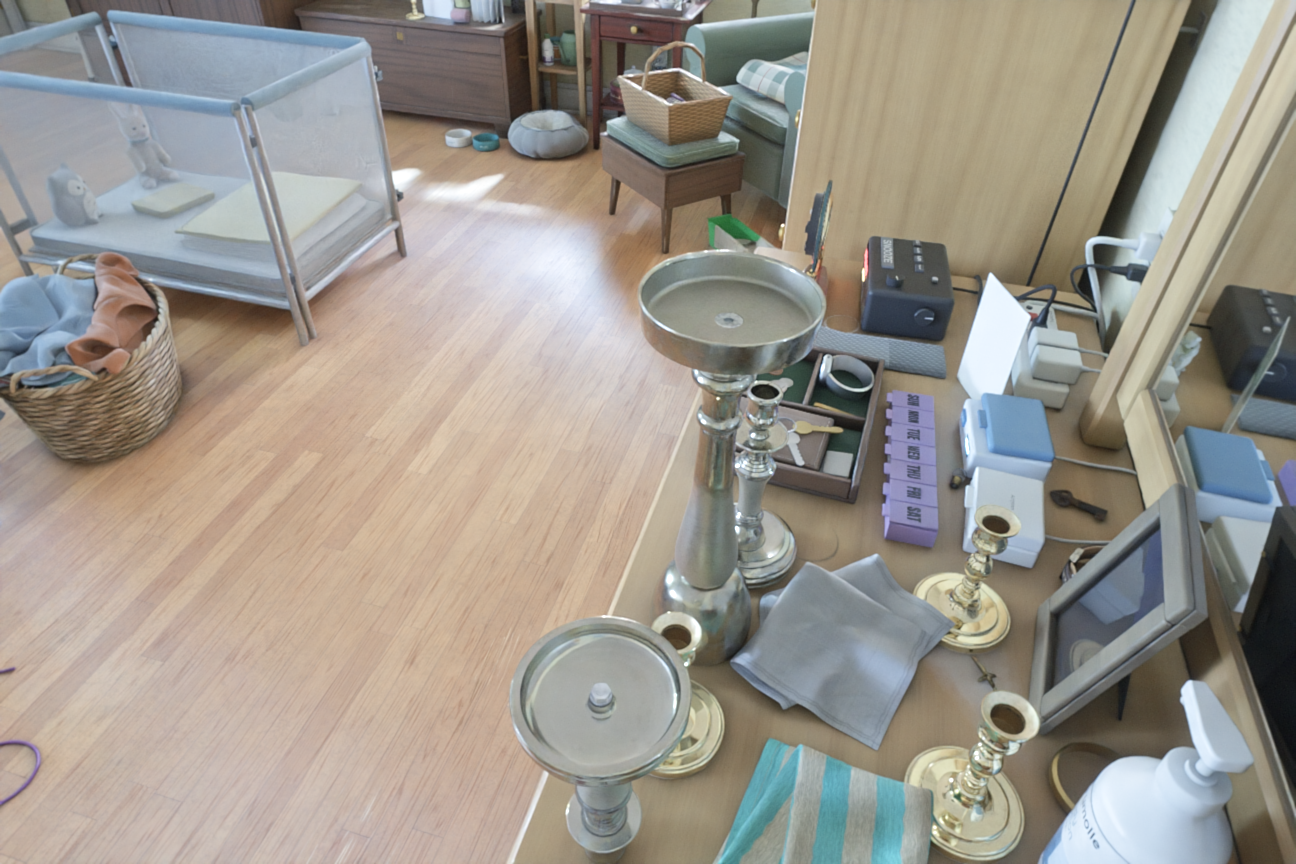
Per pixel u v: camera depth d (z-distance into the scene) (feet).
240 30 8.536
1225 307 2.225
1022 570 2.538
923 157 3.967
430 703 5.123
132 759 4.790
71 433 6.458
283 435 7.087
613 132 9.841
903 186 4.077
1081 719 2.142
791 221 4.348
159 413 6.996
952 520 2.700
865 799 1.916
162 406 6.997
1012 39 3.566
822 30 3.748
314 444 7.006
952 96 3.768
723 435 1.835
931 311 3.426
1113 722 2.138
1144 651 1.812
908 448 2.857
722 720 2.083
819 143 4.061
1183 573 1.772
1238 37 3.081
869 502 2.756
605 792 1.626
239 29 8.534
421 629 5.554
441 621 5.610
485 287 9.152
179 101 6.761
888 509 2.622
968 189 4.001
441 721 5.029
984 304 3.090
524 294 9.055
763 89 10.154
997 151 3.860
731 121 10.512
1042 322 3.339
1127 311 3.693
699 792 1.964
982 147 3.867
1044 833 1.909
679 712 1.434
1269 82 2.170
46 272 9.158
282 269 7.617
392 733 4.959
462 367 7.944
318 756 4.834
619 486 6.699
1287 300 1.921
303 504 6.445
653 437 7.196
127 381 6.503
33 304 6.871
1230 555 1.949
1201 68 3.387
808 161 4.130
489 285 9.189
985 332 3.094
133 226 8.561
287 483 6.625
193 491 6.526
